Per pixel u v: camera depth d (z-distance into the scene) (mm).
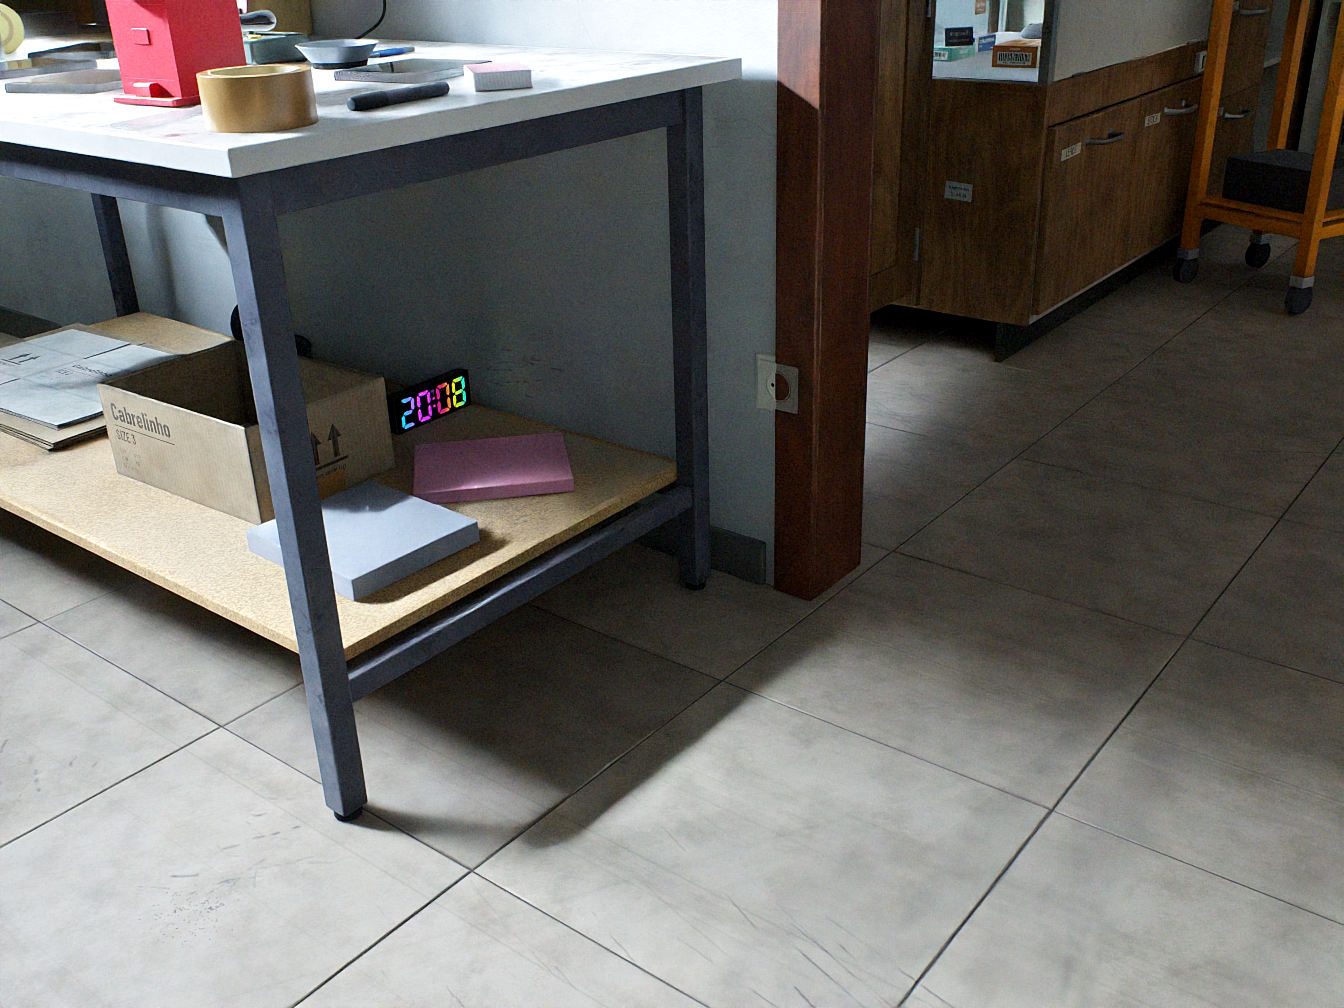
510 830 1419
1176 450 2326
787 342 1724
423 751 1558
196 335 2514
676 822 1423
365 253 2236
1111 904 1287
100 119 1259
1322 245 3622
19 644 1820
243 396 2034
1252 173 3110
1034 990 1189
